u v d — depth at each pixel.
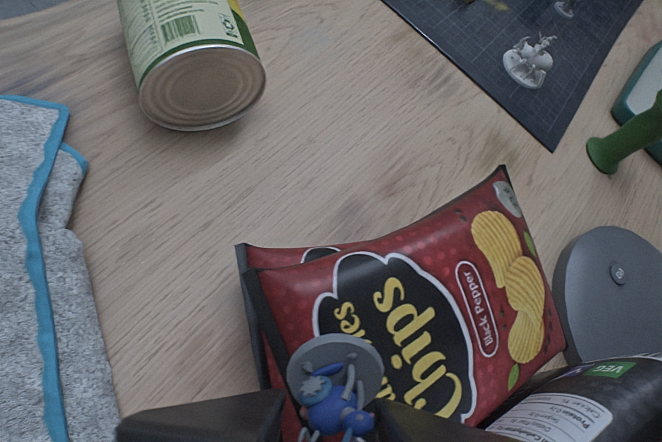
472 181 0.340
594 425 0.152
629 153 0.383
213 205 0.261
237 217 0.263
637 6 0.575
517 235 0.213
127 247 0.235
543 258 0.333
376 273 0.175
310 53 0.337
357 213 0.293
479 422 0.191
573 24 0.498
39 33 0.266
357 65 0.349
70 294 0.199
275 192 0.278
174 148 0.267
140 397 0.208
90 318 0.205
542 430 0.157
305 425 0.170
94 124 0.255
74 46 0.271
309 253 0.225
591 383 0.171
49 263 0.196
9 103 0.231
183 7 0.218
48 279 0.194
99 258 0.227
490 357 0.192
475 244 0.196
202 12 0.220
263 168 0.282
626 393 0.159
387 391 0.169
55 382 0.183
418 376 0.174
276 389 0.127
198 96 0.249
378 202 0.302
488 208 0.210
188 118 0.265
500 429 0.174
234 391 0.224
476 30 0.419
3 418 0.176
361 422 0.110
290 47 0.332
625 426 0.152
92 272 0.224
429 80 0.370
